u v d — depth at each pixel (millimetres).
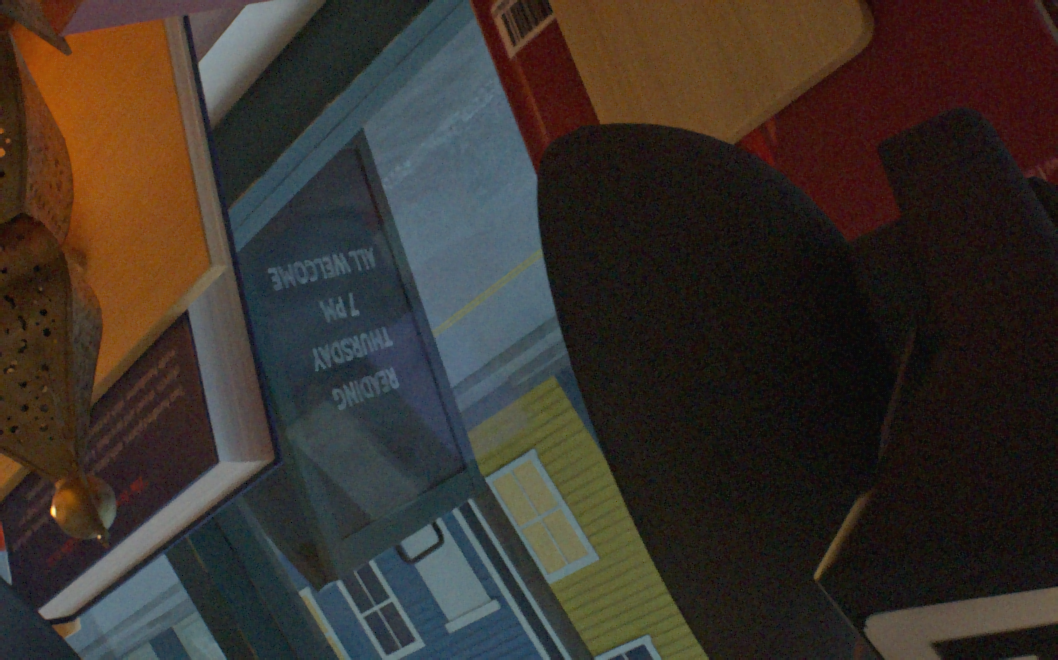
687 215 68
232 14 892
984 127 69
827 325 67
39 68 689
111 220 610
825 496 64
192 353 564
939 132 70
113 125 615
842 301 69
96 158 626
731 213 69
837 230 78
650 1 387
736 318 64
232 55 958
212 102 1020
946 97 329
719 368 63
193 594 1276
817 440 64
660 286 65
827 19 345
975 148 66
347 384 2287
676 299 64
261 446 572
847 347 67
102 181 619
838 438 65
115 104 615
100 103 627
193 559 1258
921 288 70
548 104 424
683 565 62
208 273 544
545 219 69
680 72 379
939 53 330
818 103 355
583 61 404
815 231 72
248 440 571
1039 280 53
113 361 600
